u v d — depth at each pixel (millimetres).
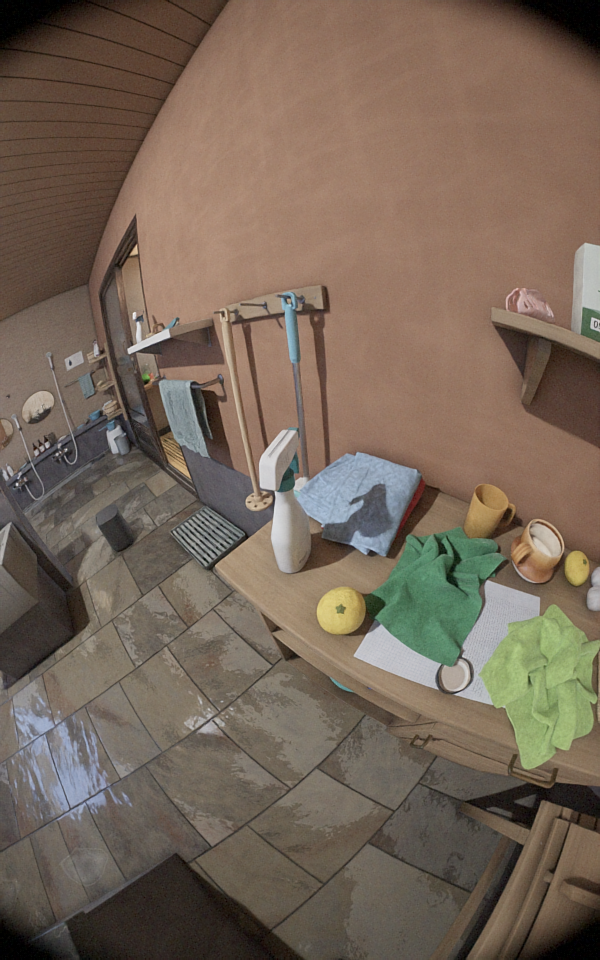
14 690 479
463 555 377
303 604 375
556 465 304
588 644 145
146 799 314
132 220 689
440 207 200
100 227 881
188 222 538
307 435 766
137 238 757
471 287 272
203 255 607
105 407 2408
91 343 2368
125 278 1788
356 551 446
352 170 223
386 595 357
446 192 170
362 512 447
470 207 166
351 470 551
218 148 267
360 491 479
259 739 630
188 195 448
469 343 340
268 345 676
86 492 2202
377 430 593
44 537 1645
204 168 341
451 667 243
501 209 134
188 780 437
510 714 148
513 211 122
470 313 304
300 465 860
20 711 399
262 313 601
